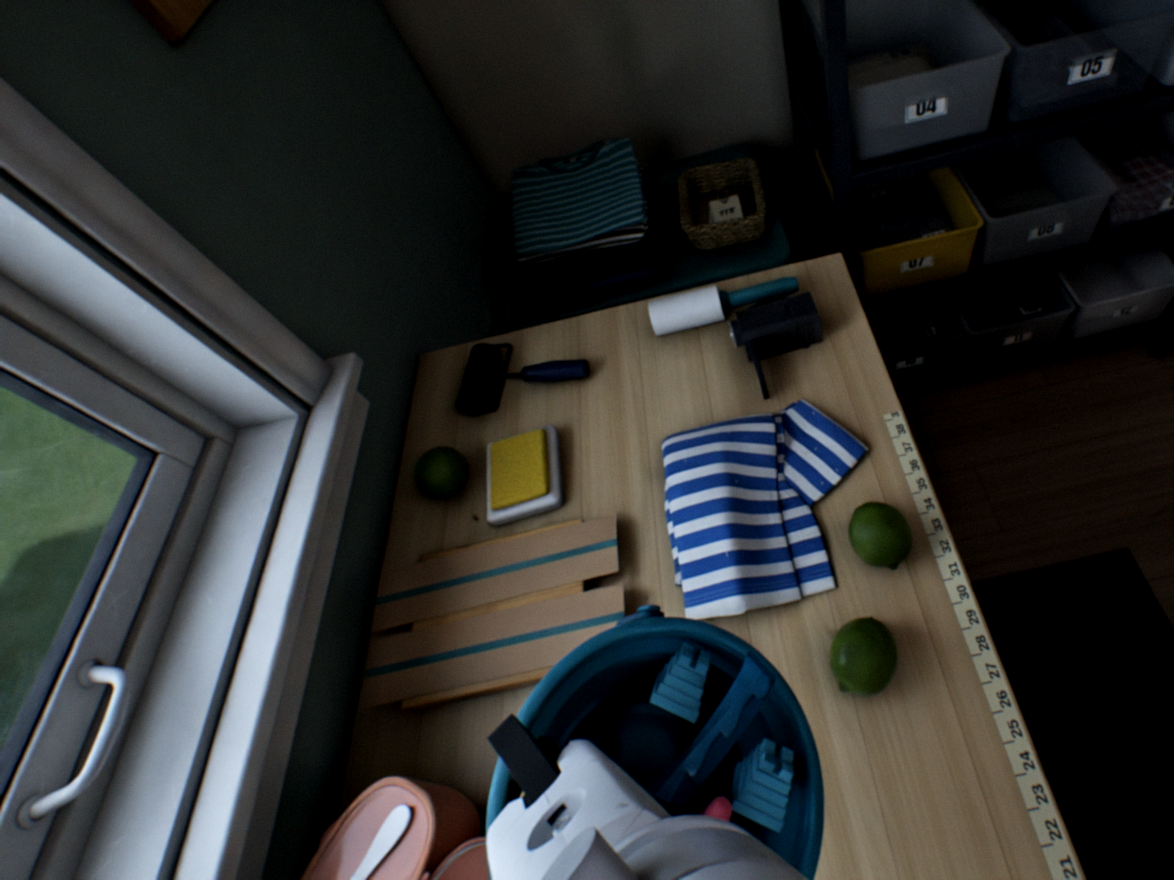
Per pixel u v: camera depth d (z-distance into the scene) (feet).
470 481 2.832
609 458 2.784
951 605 2.205
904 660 2.128
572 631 2.292
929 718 2.020
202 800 1.698
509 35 4.187
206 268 2.093
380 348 3.042
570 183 4.209
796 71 4.481
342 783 2.206
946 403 5.942
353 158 3.202
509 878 0.632
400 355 3.197
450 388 3.177
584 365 3.011
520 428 2.959
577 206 4.051
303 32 3.037
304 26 3.057
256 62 2.656
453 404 3.112
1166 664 4.438
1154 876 3.819
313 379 2.489
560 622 2.318
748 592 2.221
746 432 2.584
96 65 1.937
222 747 1.771
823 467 2.554
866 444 2.619
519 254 3.975
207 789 1.713
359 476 2.674
